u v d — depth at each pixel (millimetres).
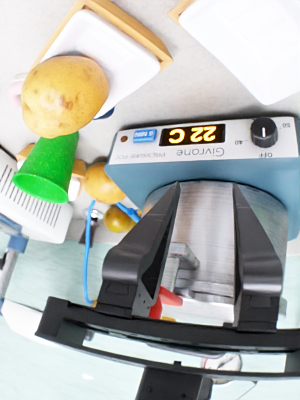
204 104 317
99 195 458
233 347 108
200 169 304
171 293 210
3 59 335
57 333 135
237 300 132
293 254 496
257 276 112
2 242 972
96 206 706
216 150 295
